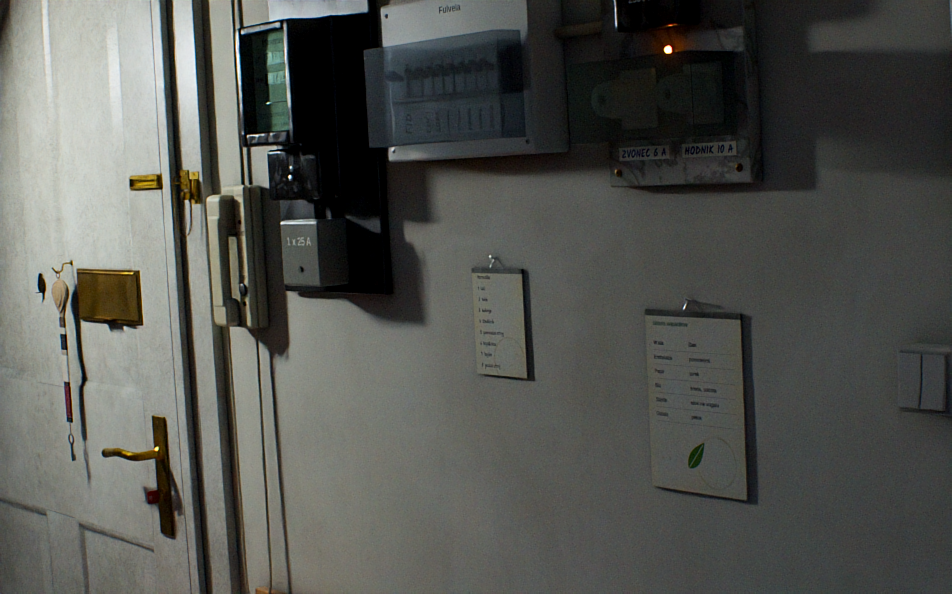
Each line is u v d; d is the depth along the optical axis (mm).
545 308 2011
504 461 2099
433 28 2042
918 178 1569
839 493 1679
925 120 1557
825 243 1666
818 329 1683
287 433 2499
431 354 2199
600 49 1896
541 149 1918
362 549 2369
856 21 1609
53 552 3146
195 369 2664
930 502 1590
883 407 1626
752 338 1755
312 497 2460
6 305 3221
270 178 2335
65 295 2930
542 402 2031
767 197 1721
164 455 2733
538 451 2045
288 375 2481
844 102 1631
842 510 1678
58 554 3129
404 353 2246
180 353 2667
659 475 1877
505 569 2117
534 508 2061
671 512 1873
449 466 2190
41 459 3147
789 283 1708
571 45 1933
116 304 2821
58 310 2955
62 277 3009
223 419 2628
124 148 2778
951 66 1528
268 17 2438
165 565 2779
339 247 2287
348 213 2293
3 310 3236
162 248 2683
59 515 3106
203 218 2600
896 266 1599
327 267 2273
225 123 2560
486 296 2092
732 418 1782
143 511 2825
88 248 2907
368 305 2302
